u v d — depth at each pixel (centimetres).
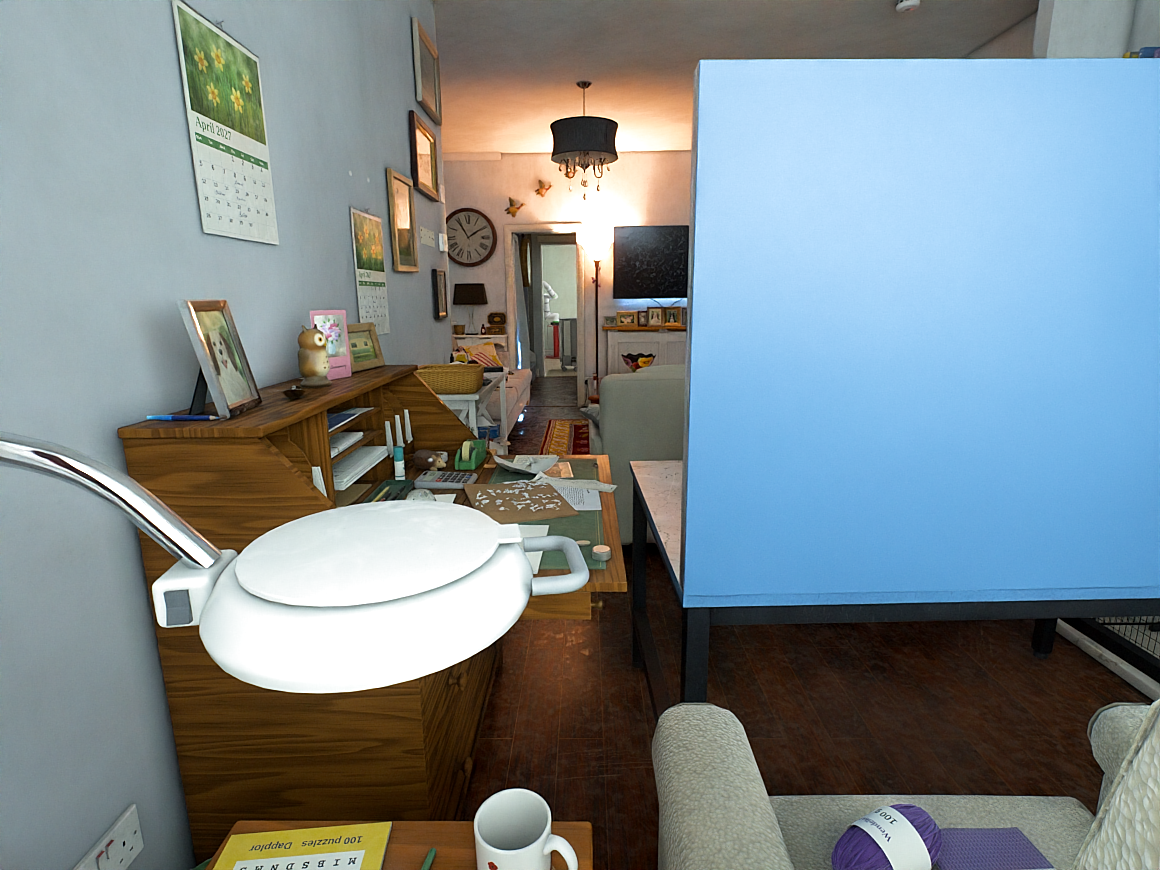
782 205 91.8
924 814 79.2
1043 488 102.4
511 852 60.1
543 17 327.2
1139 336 97.3
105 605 96.0
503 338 653.4
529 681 195.8
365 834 73.2
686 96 458.8
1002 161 91.2
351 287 198.2
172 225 112.3
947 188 91.8
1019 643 214.2
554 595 103.6
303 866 69.1
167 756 109.9
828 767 158.8
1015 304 95.8
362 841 72.2
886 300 95.2
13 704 80.5
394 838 73.3
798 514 102.5
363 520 37.4
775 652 210.3
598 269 655.1
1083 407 99.6
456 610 29.6
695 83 90.9
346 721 107.2
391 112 240.8
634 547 193.0
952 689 189.7
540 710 182.0
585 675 198.6
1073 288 95.4
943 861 80.6
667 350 662.3
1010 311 96.0
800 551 104.0
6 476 79.8
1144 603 109.2
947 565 105.1
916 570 105.2
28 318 83.1
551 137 571.9
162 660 105.1
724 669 201.0
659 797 79.9
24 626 82.2
